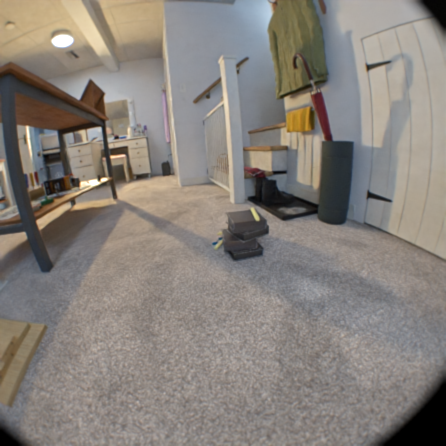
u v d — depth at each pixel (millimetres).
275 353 306
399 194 565
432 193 407
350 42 575
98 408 199
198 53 1802
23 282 545
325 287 457
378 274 440
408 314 268
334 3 525
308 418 163
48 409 162
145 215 1255
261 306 440
